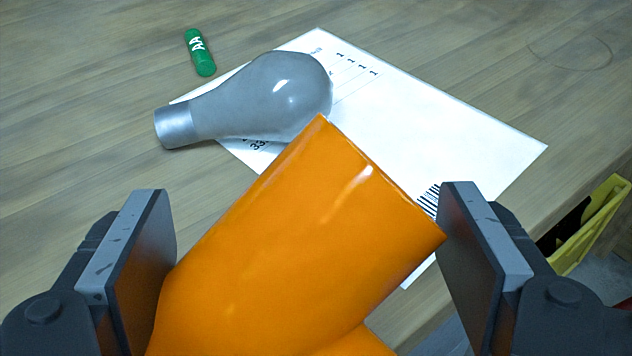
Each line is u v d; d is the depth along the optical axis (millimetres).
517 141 315
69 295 79
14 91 351
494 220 99
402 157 305
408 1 446
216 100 286
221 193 284
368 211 93
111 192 285
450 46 394
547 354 68
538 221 271
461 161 302
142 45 394
